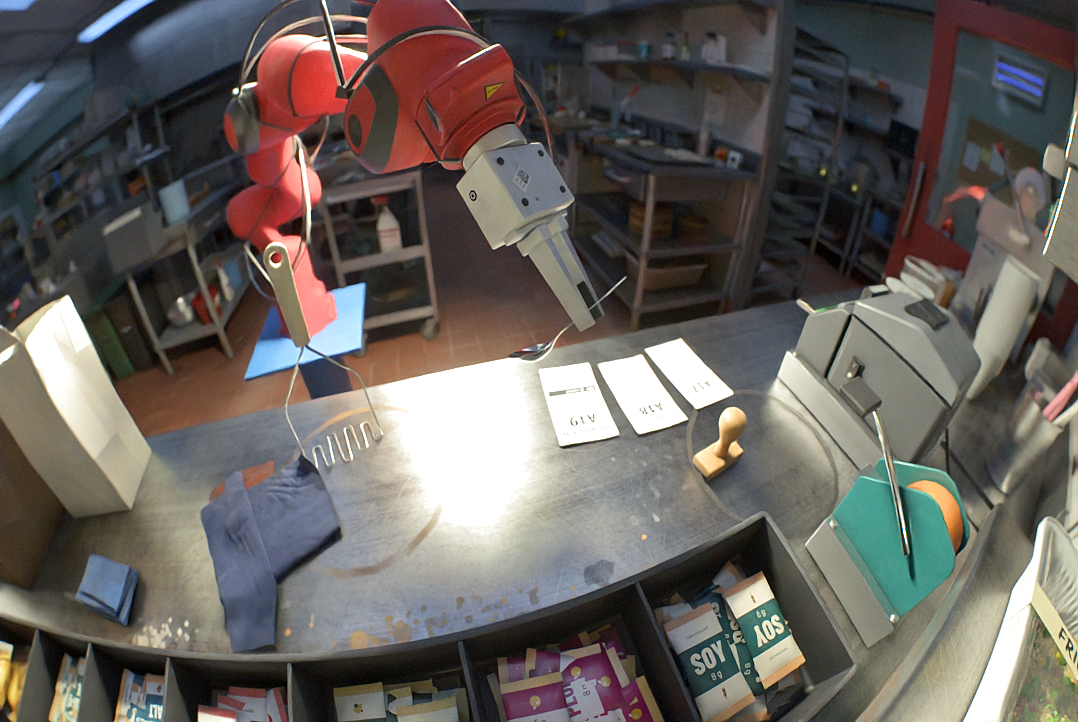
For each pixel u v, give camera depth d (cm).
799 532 33.7
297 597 29.6
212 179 201.5
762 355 57.1
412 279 232.4
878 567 23.7
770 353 57.5
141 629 21.6
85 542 25.9
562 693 22.1
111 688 13.8
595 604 25.8
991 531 14.3
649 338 60.5
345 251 190.3
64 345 23.2
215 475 39.0
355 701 21.1
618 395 50.8
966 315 71.4
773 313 67.0
